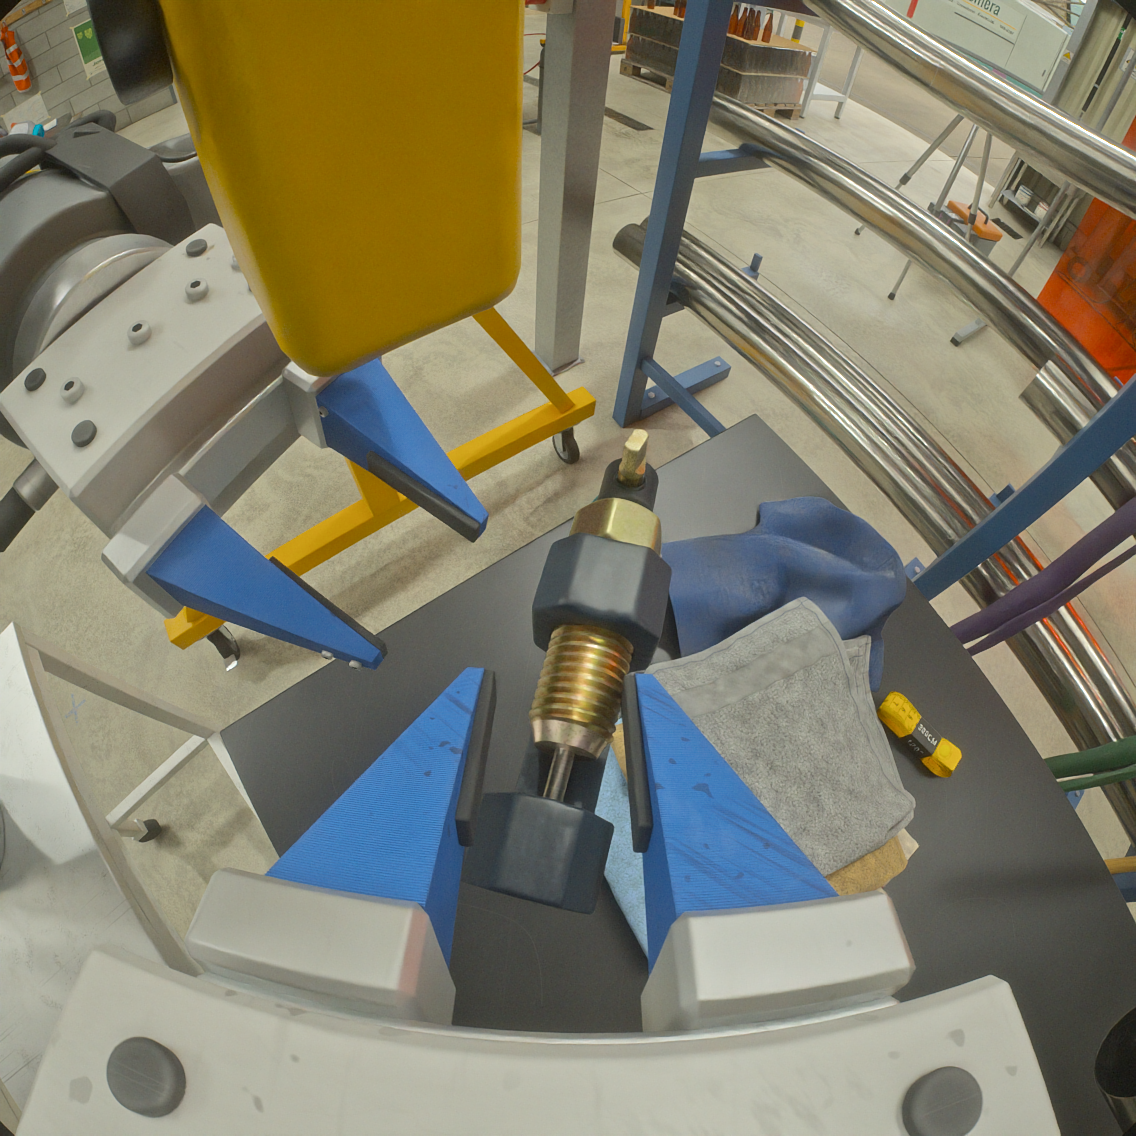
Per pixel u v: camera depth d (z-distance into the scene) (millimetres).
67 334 94
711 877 56
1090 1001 305
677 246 1069
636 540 110
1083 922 349
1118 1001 297
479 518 123
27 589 1239
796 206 2369
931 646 480
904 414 1007
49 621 1206
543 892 74
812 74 2839
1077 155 411
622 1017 334
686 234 1228
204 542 101
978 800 413
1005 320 692
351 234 59
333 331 70
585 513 117
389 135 51
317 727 417
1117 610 1450
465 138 57
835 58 5061
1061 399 580
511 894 74
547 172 1117
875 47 547
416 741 77
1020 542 893
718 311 1123
